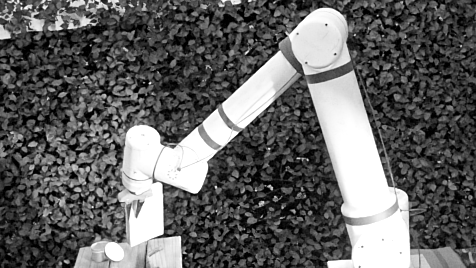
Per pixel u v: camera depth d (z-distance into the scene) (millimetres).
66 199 3286
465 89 3171
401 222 1952
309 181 3370
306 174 3189
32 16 2940
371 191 1905
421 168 3314
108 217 3165
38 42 2952
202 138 2145
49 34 2927
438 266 2941
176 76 3225
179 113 3039
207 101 3380
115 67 3009
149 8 2911
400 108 3134
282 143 3128
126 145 2046
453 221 3507
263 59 2979
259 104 2081
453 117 3208
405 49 3084
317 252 3461
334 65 1836
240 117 2100
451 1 3111
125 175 2109
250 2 2955
